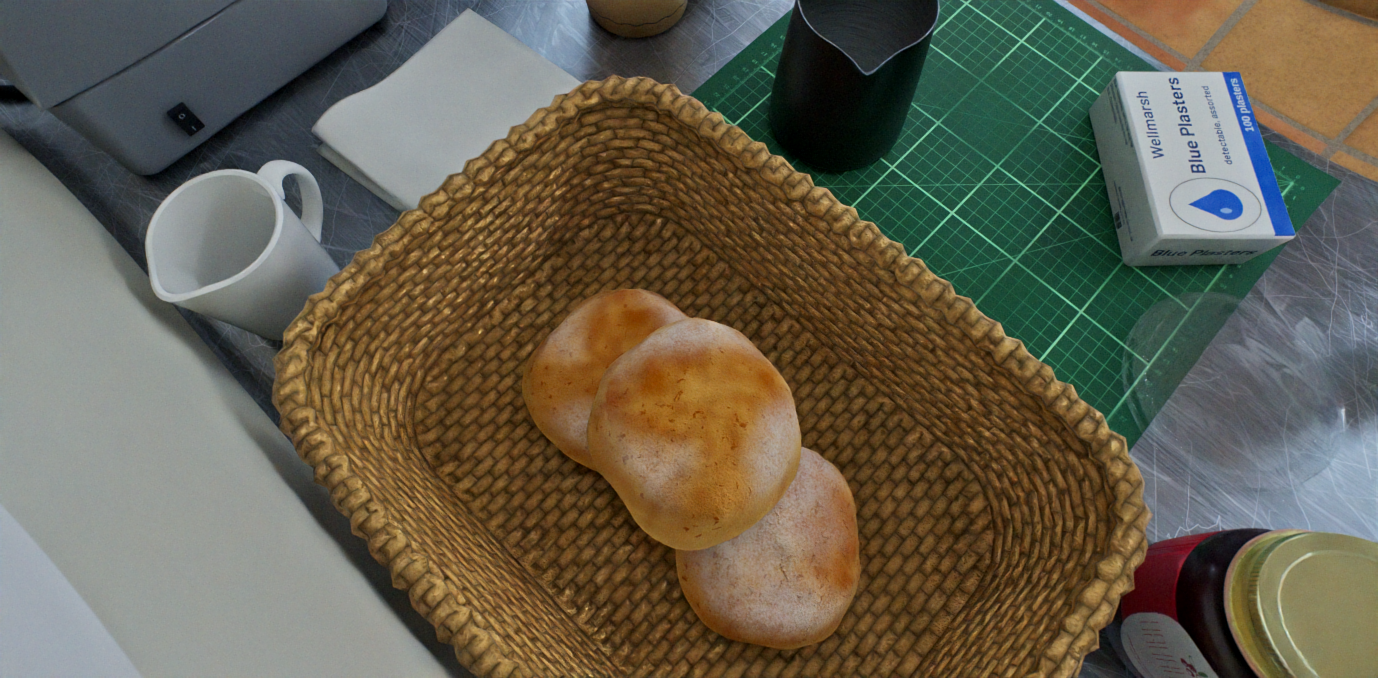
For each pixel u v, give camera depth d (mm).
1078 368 472
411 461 423
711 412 356
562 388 410
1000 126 539
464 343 470
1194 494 446
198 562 219
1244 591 313
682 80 557
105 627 165
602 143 455
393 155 507
